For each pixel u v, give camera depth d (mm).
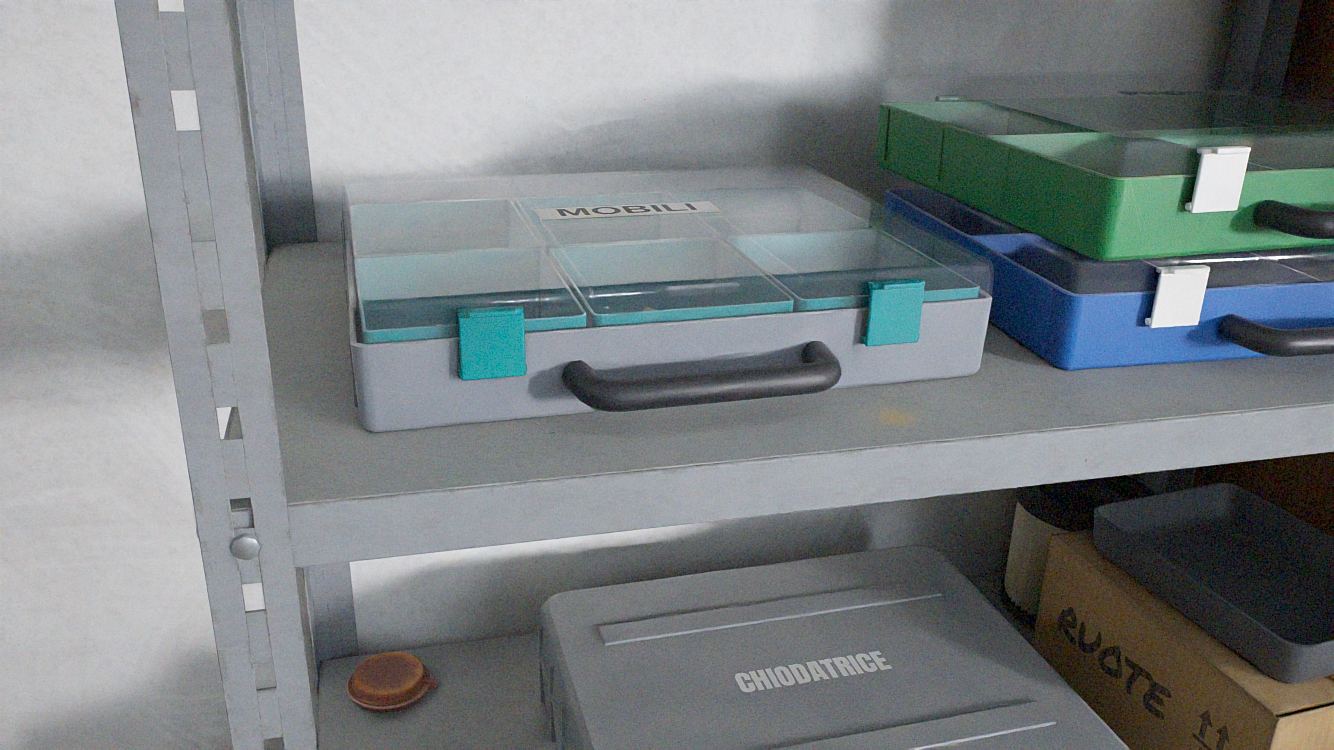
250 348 424
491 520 481
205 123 390
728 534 1036
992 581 1099
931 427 542
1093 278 716
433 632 993
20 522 861
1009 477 546
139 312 822
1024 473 547
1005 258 661
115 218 793
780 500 516
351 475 481
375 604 968
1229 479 1088
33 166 767
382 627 978
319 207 830
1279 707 711
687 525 1020
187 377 422
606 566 1014
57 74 750
